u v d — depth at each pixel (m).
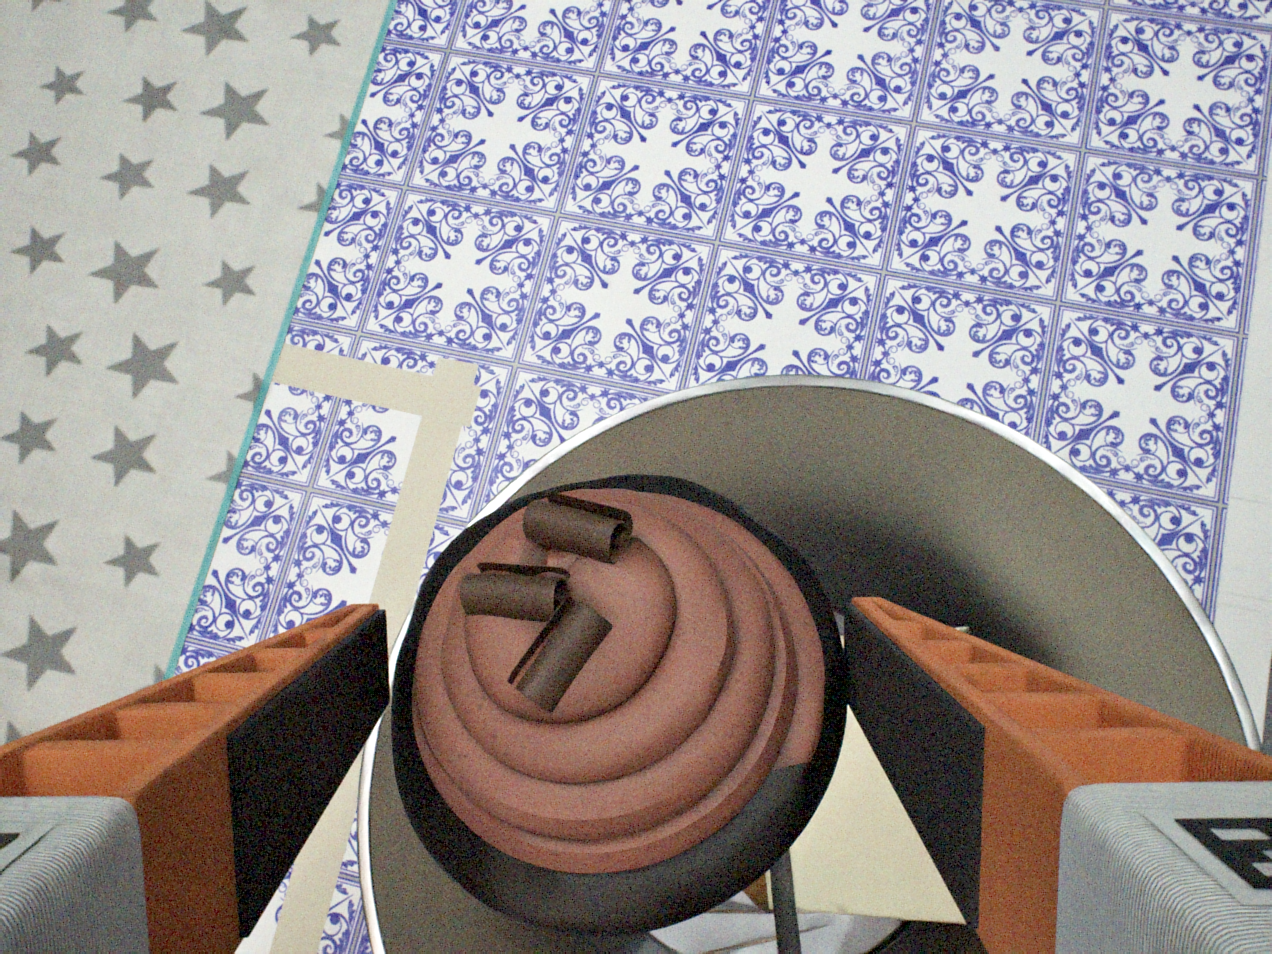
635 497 0.142
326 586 0.604
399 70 0.683
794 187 0.638
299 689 0.110
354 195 0.664
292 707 0.107
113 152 0.686
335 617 0.140
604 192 0.649
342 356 0.638
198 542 0.616
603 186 0.650
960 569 0.402
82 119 0.695
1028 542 0.338
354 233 0.657
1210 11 0.641
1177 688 0.297
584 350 0.625
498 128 0.666
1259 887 0.060
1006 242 0.617
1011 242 0.617
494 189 0.656
